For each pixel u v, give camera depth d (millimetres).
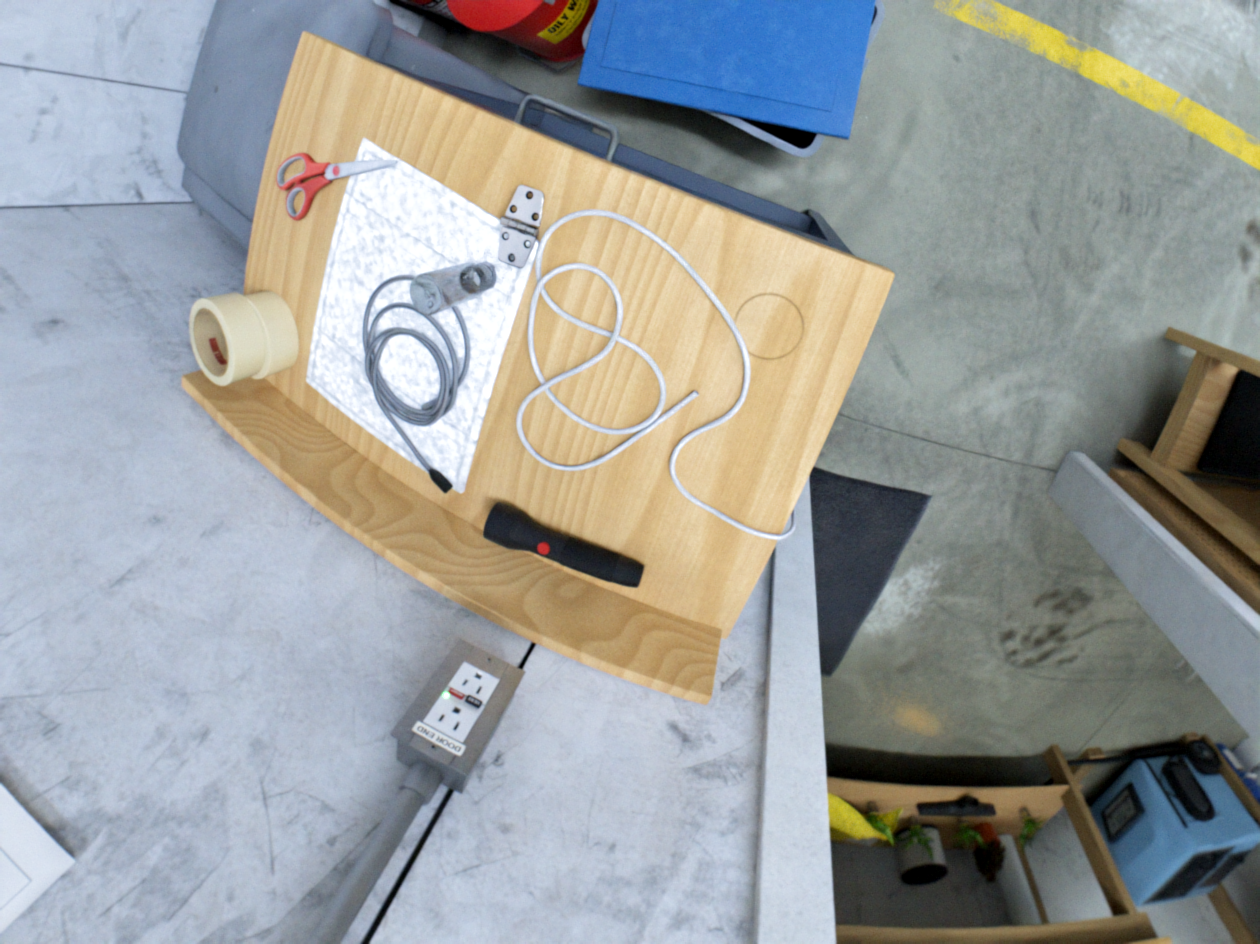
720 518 456
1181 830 866
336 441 449
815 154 1449
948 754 1357
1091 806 1252
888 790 1132
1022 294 1432
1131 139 1447
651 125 1453
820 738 332
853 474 1415
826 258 465
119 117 509
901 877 932
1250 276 1428
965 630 1388
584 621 393
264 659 193
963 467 1414
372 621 285
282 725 160
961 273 1436
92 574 152
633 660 367
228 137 586
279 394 453
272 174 470
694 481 457
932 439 1418
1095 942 536
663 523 456
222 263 625
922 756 1358
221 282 583
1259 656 498
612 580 423
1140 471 1375
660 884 167
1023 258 1436
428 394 455
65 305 311
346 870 106
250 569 251
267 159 470
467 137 470
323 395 455
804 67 1121
